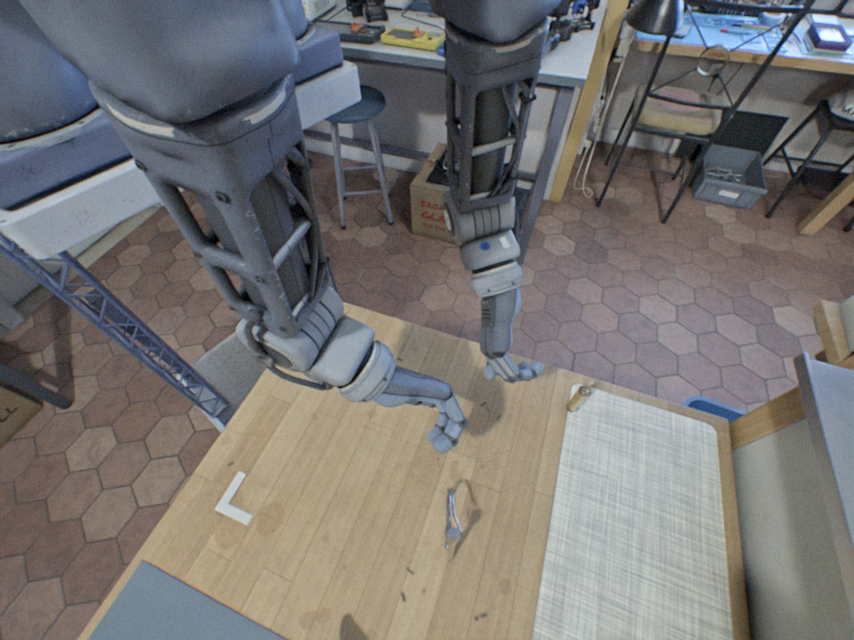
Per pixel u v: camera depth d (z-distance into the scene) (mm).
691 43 1532
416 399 382
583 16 1310
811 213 1885
